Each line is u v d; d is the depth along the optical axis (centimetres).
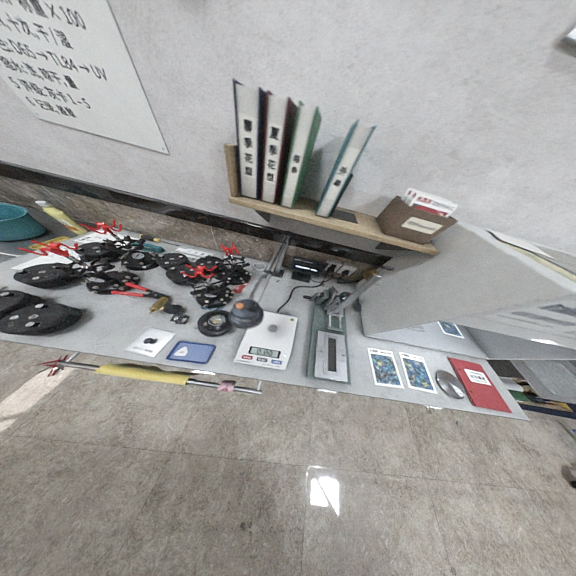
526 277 28.4
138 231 83.8
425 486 87.6
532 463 106.9
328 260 78.6
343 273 82.0
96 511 62.2
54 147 52.3
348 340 64.8
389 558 69.0
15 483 62.7
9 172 61.2
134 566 56.6
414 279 52.3
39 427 73.4
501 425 120.5
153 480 70.0
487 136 35.8
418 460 94.9
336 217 46.2
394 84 31.4
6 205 71.8
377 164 43.5
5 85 40.2
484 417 122.0
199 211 64.9
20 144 53.1
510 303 29.1
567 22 24.1
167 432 81.0
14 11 30.2
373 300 69.7
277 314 60.3
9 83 39.5
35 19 30.6
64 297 52.4
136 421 81.3
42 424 74.2
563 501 96.1
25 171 59.7
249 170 35.9
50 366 88.4
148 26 29.7
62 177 60.1
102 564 55.7
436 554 72.4
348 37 27.7
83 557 55.8
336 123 37.5
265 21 27.5
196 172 52.8
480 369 68.0
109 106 40.6
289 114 28.0
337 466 85.6
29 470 65.3
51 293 52.4
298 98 34.9
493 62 27.8
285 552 64.7
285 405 99.9
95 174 59.0
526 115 32.4
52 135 49.1
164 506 66.1
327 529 70.8
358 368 57.1
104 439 75.1
